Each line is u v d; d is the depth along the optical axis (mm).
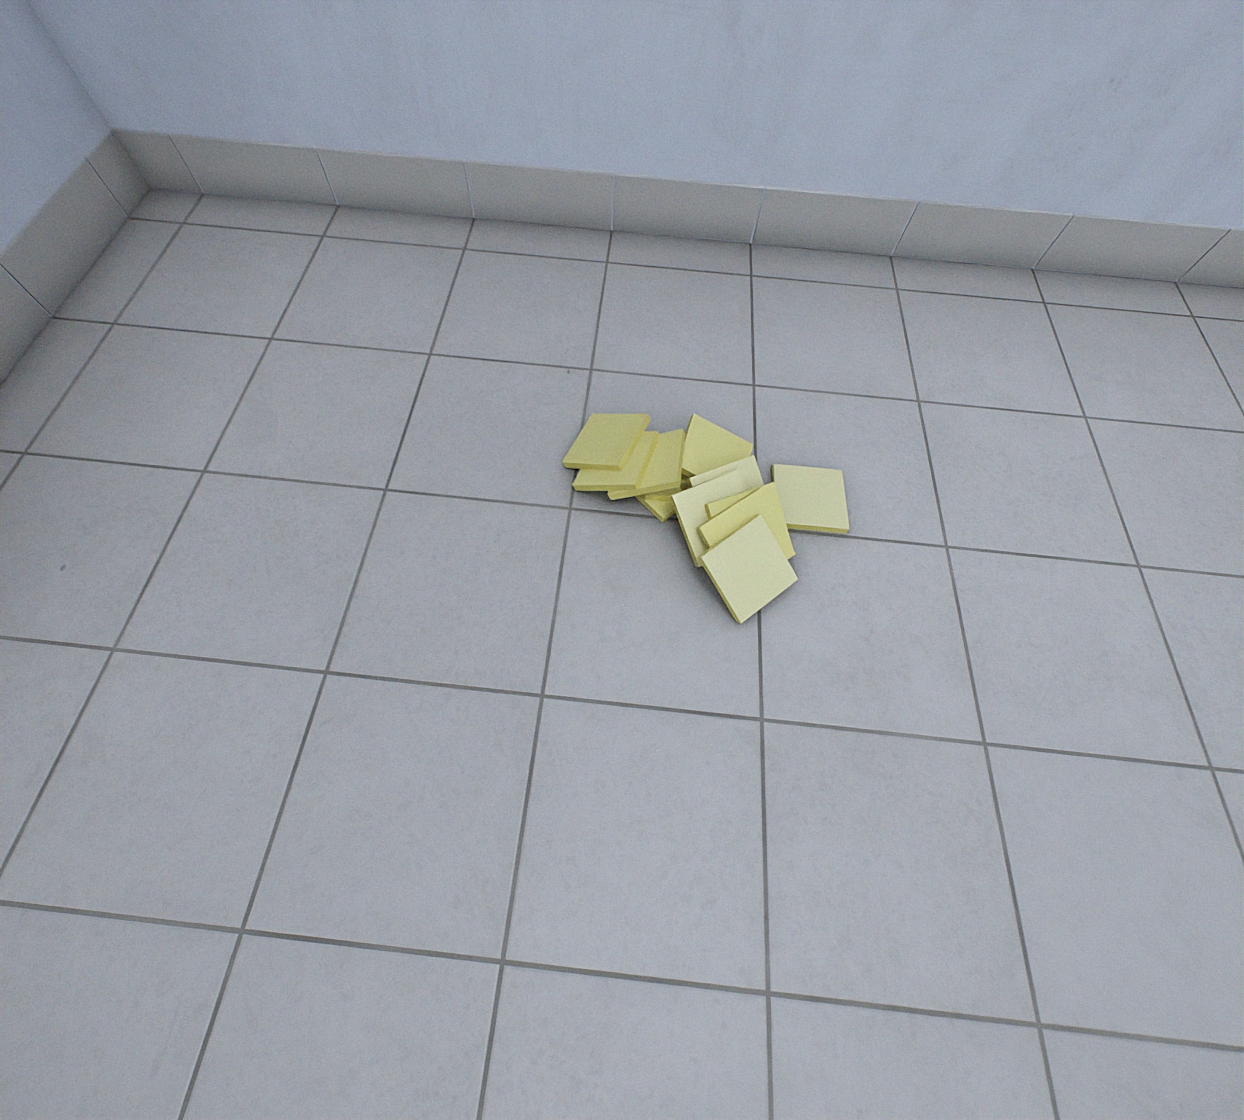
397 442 653
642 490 589
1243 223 742
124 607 555
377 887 456
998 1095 409
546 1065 410
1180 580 601
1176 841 487
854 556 603
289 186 824
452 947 440
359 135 756
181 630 547
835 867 471
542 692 530
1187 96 634
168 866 459
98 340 711
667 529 612
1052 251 797
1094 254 795
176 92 732
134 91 736
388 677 532
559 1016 422
